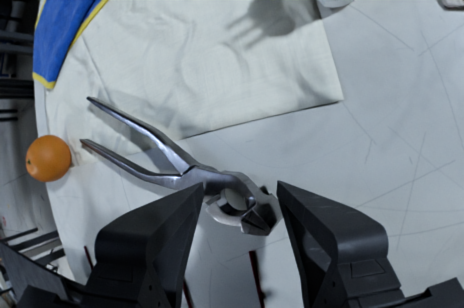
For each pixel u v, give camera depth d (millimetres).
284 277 160
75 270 265
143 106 183
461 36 97
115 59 190
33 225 1853
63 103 227
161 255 106
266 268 164
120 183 204
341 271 67
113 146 200
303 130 143
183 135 172
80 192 231
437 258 120
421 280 125
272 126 150
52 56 216
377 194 132
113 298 59
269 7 139
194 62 162
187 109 168
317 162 143
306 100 139
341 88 132
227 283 177
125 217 85
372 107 127
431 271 122
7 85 1242
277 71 143
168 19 166
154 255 75
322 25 129
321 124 139
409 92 117
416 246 125
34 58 247
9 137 1901
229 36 151
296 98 141
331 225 77
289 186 128
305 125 142
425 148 118
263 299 168
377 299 57
